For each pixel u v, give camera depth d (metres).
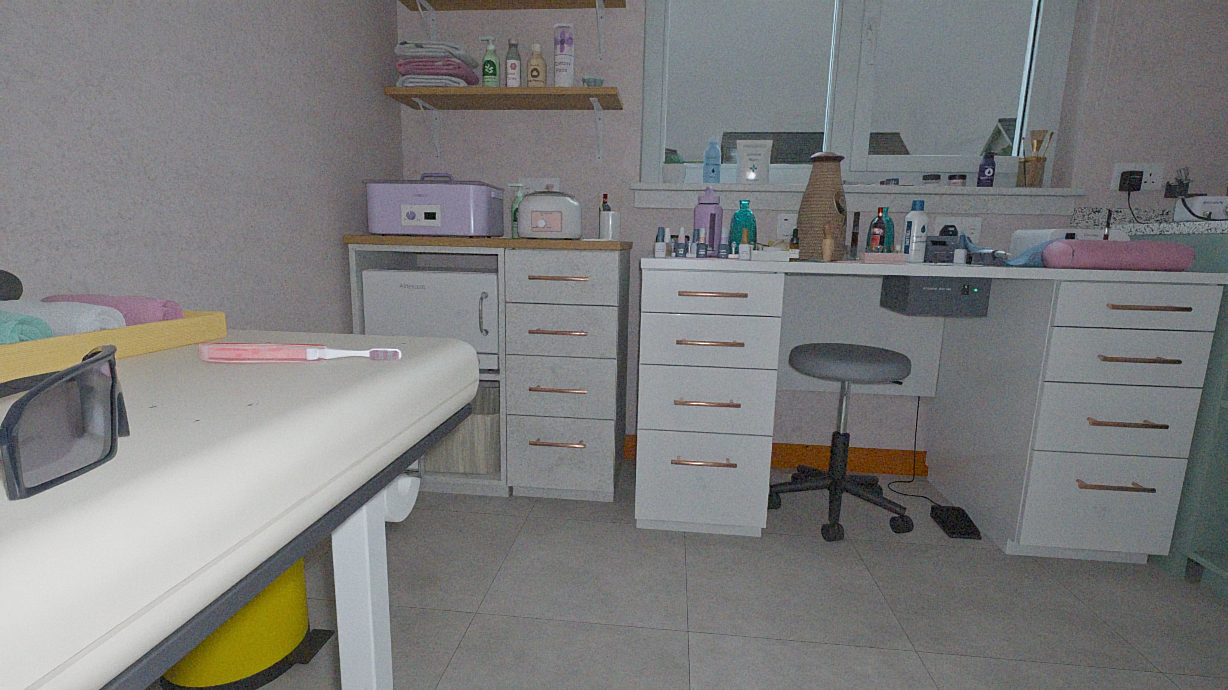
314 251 1.610
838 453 1.740
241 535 0.326
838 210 1.628
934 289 1.479
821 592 1.376
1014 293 1.570
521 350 1.715
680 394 1.529
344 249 1.756
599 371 1.702
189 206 1.191
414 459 0.581
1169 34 1.796
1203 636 1.249
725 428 1.532
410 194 1.699
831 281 1.977
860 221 1.982
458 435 1.819
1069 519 1.481
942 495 1.932
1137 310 1.380
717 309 1.481
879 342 1.996
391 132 2.014
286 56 1.464
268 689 1.046
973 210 1.928
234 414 0.396
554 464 1.767
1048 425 1.447
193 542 0.292
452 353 0.658
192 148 1.192
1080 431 1.441
